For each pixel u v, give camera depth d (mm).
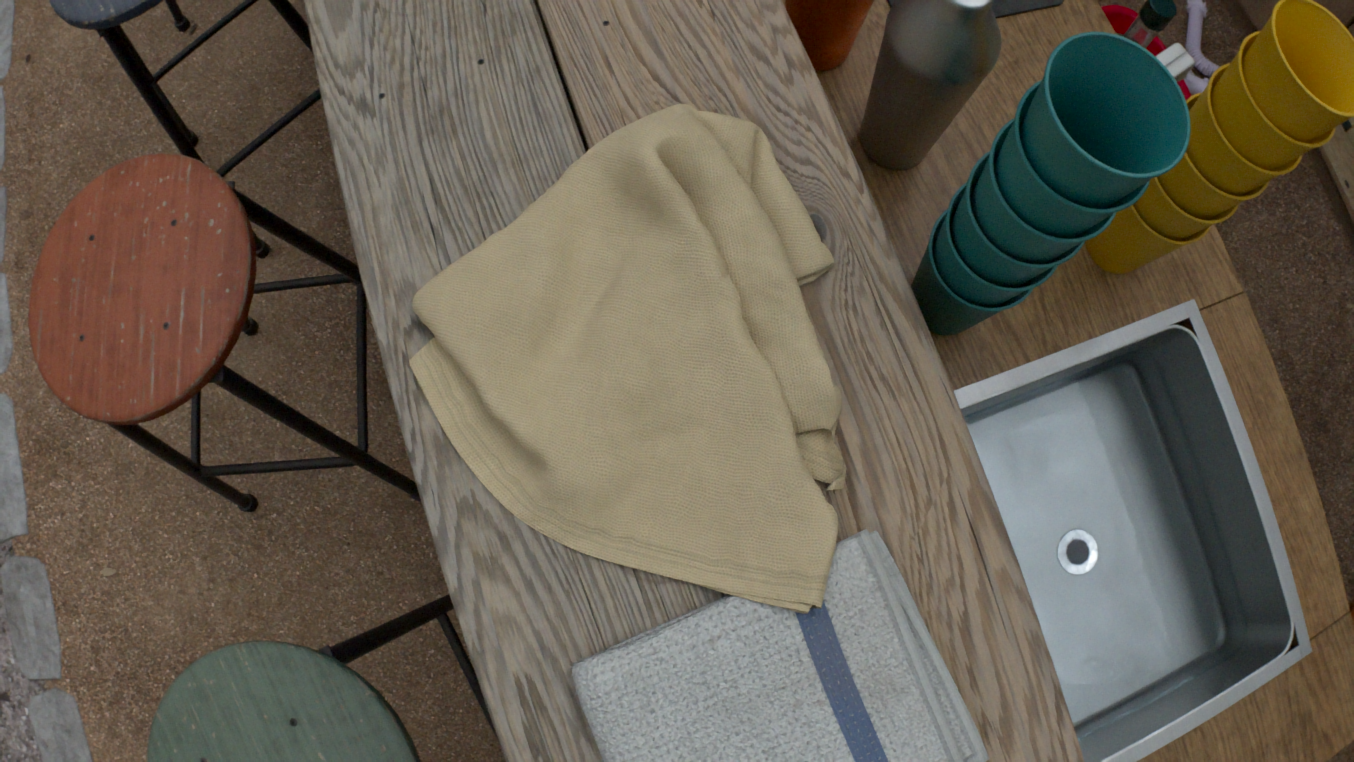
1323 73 518
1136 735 735
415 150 654
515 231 619
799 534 576
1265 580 777
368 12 681
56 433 1662
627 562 589
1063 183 487
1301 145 510
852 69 855
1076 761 567
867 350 627
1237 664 781
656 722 551
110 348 941
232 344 967
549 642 580
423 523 1649
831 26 768
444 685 1585
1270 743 718
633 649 562
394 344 621
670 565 589
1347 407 1739
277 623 1598
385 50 673
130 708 1544
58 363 936
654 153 597
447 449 606
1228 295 815
